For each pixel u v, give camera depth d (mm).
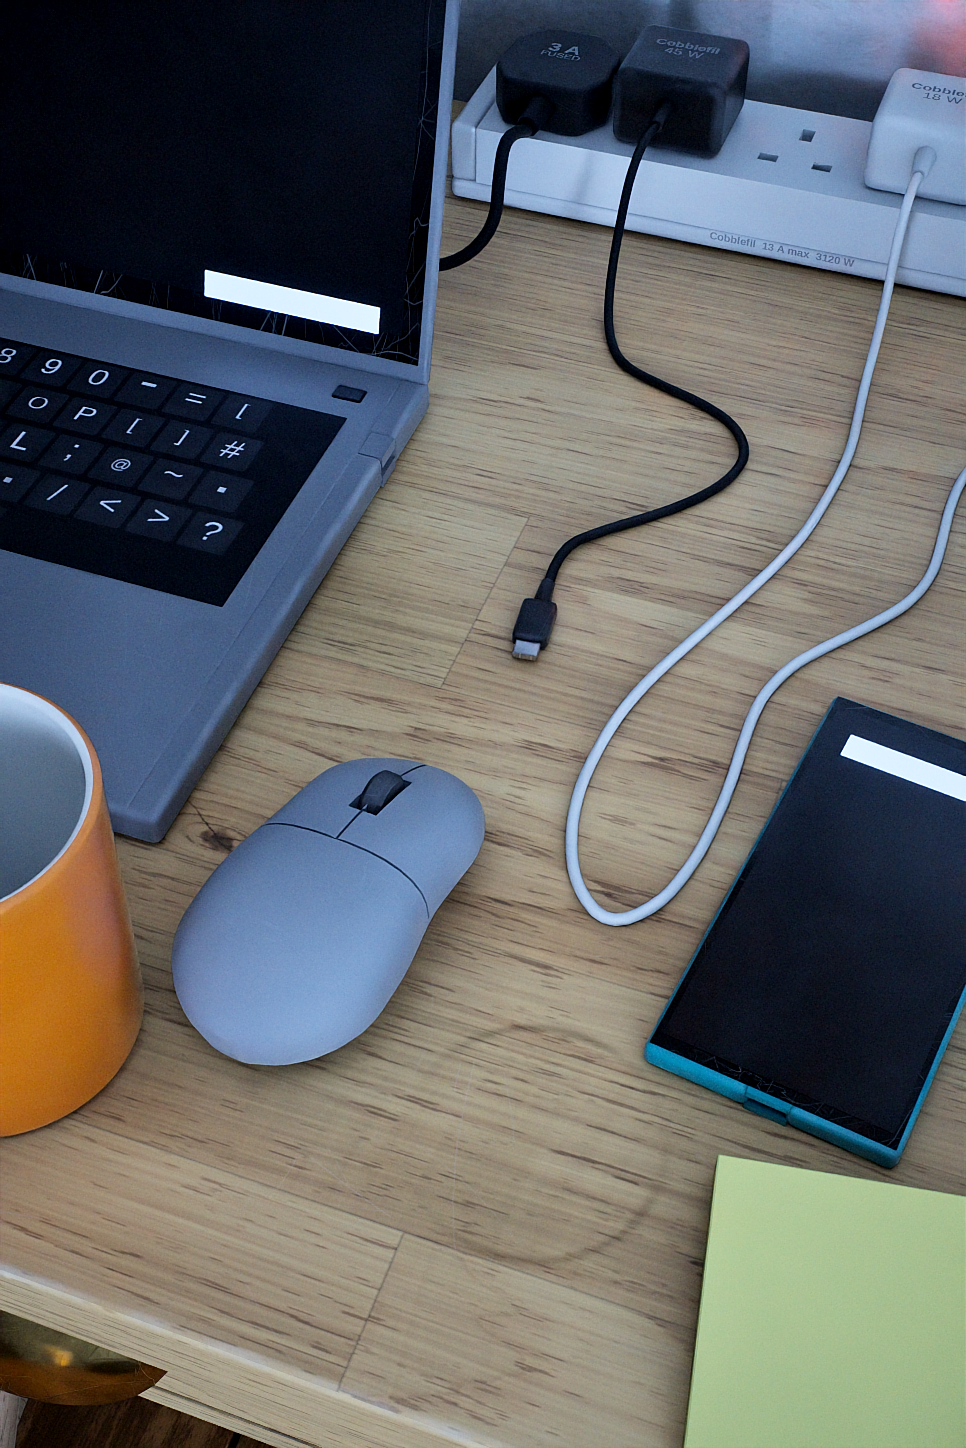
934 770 549
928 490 652
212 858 537
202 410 657
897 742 557
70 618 584
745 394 689
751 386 693
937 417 681
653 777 559
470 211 774
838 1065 480
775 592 615
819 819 536
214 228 663
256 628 581
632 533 635
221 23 624
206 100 639
